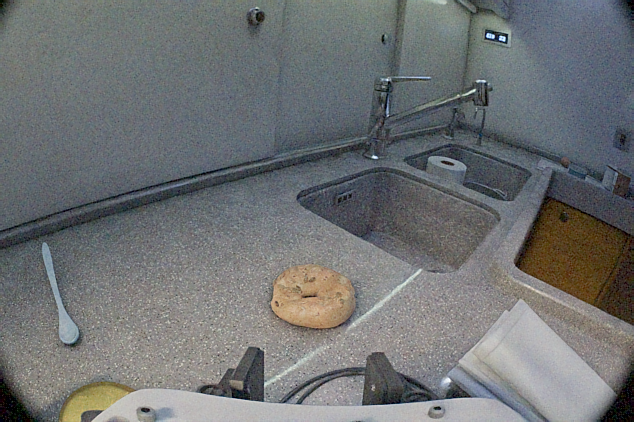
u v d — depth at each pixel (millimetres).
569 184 866
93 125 421
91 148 430
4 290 260
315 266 372
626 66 771
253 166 675
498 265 396
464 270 430
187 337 288
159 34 444
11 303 248
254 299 355
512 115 1254
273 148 716
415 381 257
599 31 818
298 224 517
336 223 741
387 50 916
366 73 885
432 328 327
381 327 329
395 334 320
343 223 762
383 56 912
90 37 361
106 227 443
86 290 313
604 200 771
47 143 368
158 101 492
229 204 557
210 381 245
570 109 1039
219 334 300
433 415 56
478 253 472
